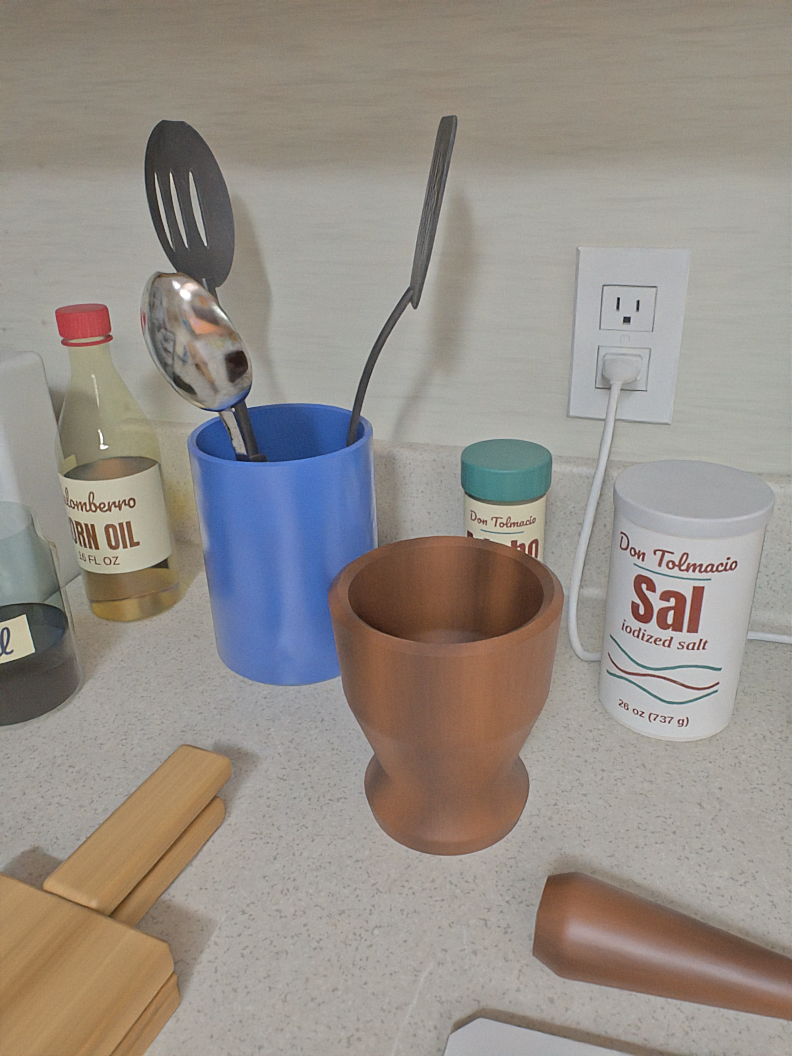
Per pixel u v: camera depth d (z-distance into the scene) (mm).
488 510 519
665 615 448
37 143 634
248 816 438
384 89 544
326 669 532
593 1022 334
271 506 478
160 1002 330
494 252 566
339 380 640
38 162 640
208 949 368
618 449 597
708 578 434
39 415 617
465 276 578
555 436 607
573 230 545
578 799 443
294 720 506
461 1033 319
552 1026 333
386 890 394
